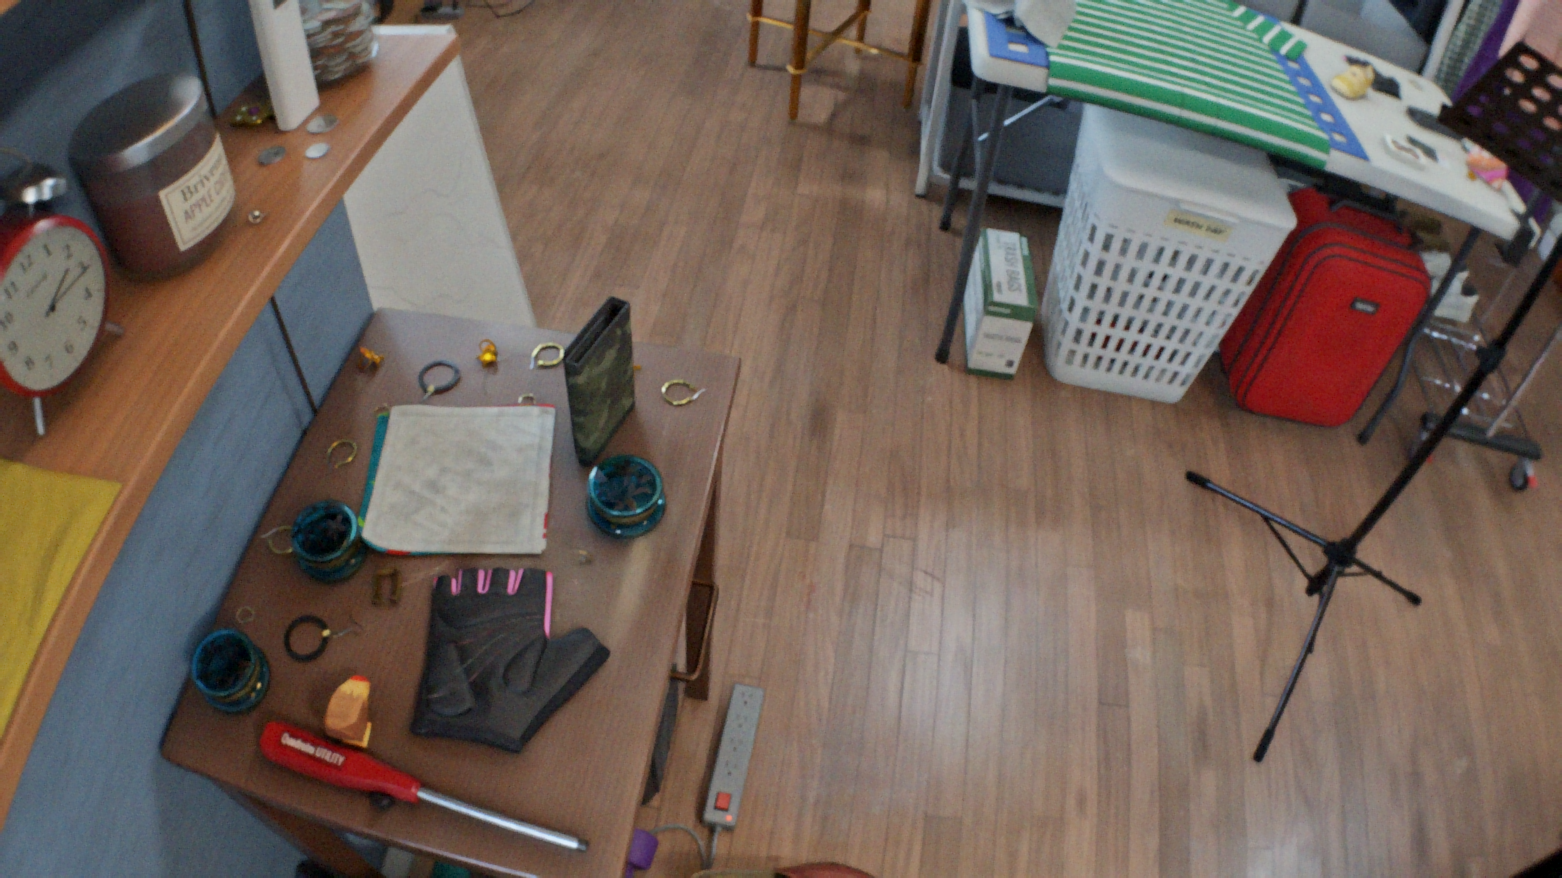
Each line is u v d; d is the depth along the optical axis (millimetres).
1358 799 1349
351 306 929
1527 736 1399
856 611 1582
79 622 354
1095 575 1646
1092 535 1701
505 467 830
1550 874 1026
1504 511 1789
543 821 636
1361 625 1584
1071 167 2187
